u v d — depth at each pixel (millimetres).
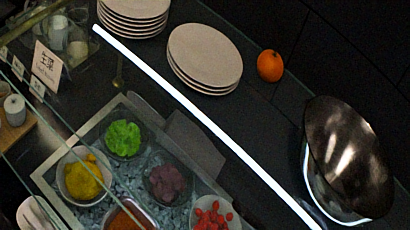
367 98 732
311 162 548
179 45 770
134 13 761
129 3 790
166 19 830
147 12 770
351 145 659
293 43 842
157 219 580
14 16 1472
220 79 725
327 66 791
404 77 621
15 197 1106
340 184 661
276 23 854
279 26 851
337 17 705
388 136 722
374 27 636
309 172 562
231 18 960
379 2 599
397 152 715
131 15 753
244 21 931
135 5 788
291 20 814
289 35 840
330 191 516
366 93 729
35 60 710
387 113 700
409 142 674
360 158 643
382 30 622
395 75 640
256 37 927
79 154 1220
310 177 562
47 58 686
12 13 1596
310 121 667
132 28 777
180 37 786
